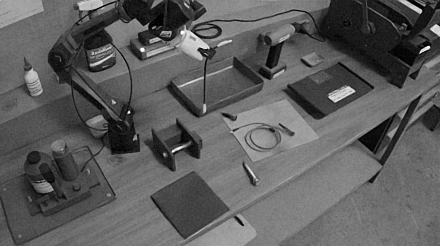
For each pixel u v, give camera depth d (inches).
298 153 46.80
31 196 38.97
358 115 52.53
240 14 60.67
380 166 81.38
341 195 75.37
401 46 58.46
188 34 34.28
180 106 51.88
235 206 40.88
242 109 52.05
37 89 43.54
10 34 40.39
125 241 37.07
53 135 46.86
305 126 50.15
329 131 49.87
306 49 64.06
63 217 38.00
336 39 67.44
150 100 52.49
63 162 36.98
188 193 41.25
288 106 52.85
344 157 82.87
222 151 46.45
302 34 66.34
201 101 52.58
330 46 65.43
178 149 43.72
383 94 56.49
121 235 37.53
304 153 46.85
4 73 43.23
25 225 36.77
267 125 48.90
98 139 46.80
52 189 37.54
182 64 53.51
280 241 67.52
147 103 52.02
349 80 56.23
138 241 37.19
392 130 84.81
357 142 87.07
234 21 58.82
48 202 37.41
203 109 46.00
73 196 38.23
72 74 37.13
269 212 71.93
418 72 58.79
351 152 84.06
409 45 53.15
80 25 33.73
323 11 65.46
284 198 74.40
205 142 47.37
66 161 37.15
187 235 37.83
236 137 48.09
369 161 82.33
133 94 51.54
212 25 57.42
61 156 36.57
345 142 48.57
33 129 44.40
